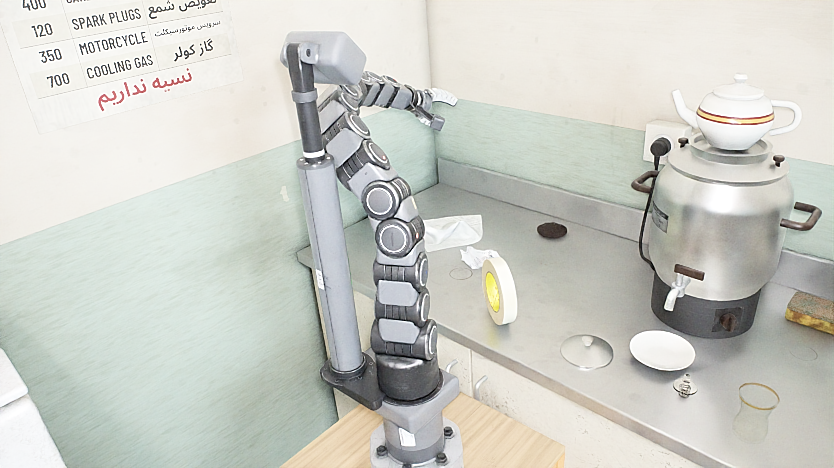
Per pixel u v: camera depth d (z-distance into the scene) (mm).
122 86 1120
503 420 1125
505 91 1550
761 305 1171
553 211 1575
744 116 934
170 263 1292
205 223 1327
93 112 1095
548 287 1287
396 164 1713
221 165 1317
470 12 1531
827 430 882
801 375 990
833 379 975
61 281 1136
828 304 1104
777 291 1209
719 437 889
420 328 894
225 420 1519
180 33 1171
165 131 1205
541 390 1110
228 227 1372
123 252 1210
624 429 1000
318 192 826
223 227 1363
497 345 1125
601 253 1397
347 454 1079
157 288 1286
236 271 1421
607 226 1475
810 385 967
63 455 1231
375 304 884
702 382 996
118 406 1293
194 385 1422
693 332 1096
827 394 946
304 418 1727
